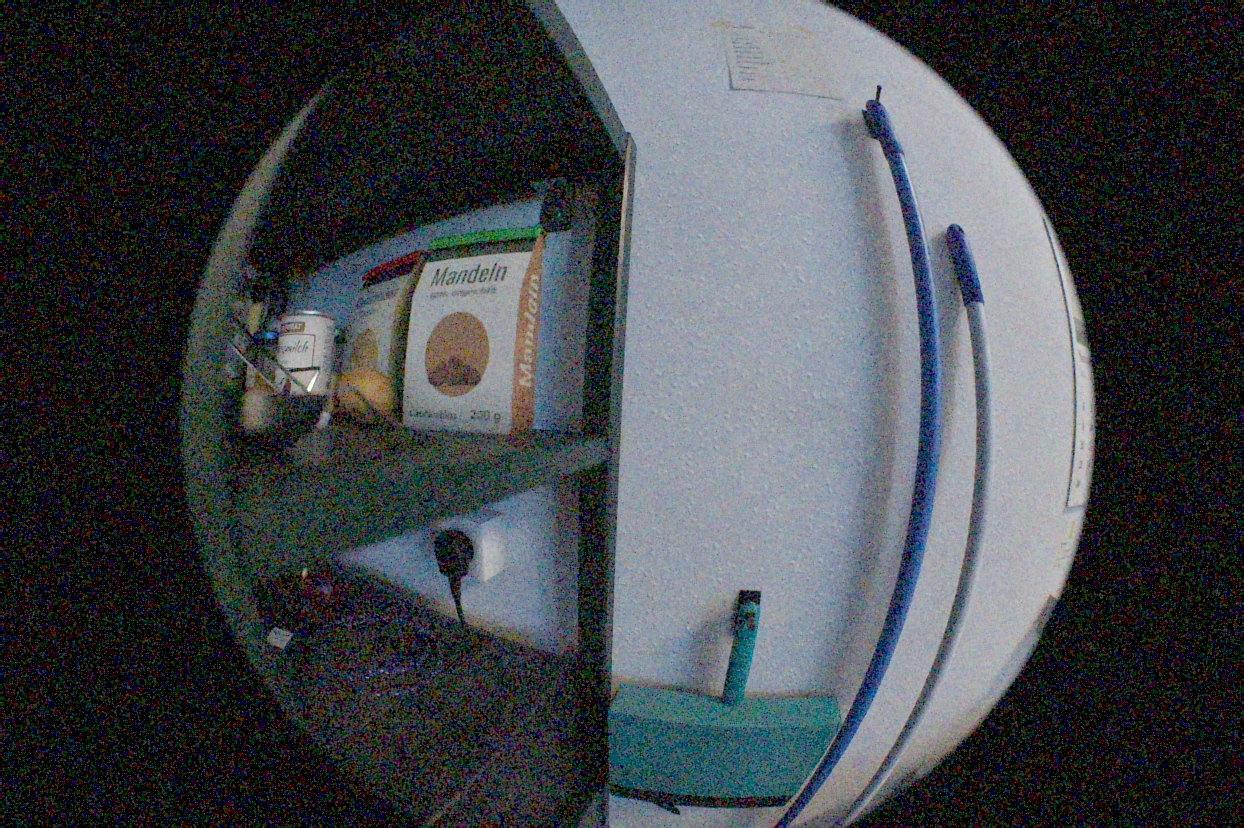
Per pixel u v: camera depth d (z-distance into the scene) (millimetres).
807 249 332
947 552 298
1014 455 274
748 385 350
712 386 357
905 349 311
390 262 348
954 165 271
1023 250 251
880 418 320
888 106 287
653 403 371
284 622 244
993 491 283
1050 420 253
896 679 306
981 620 277
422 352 295
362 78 151
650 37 359
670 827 375
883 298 315
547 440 269
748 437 351
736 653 320
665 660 372
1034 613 242
